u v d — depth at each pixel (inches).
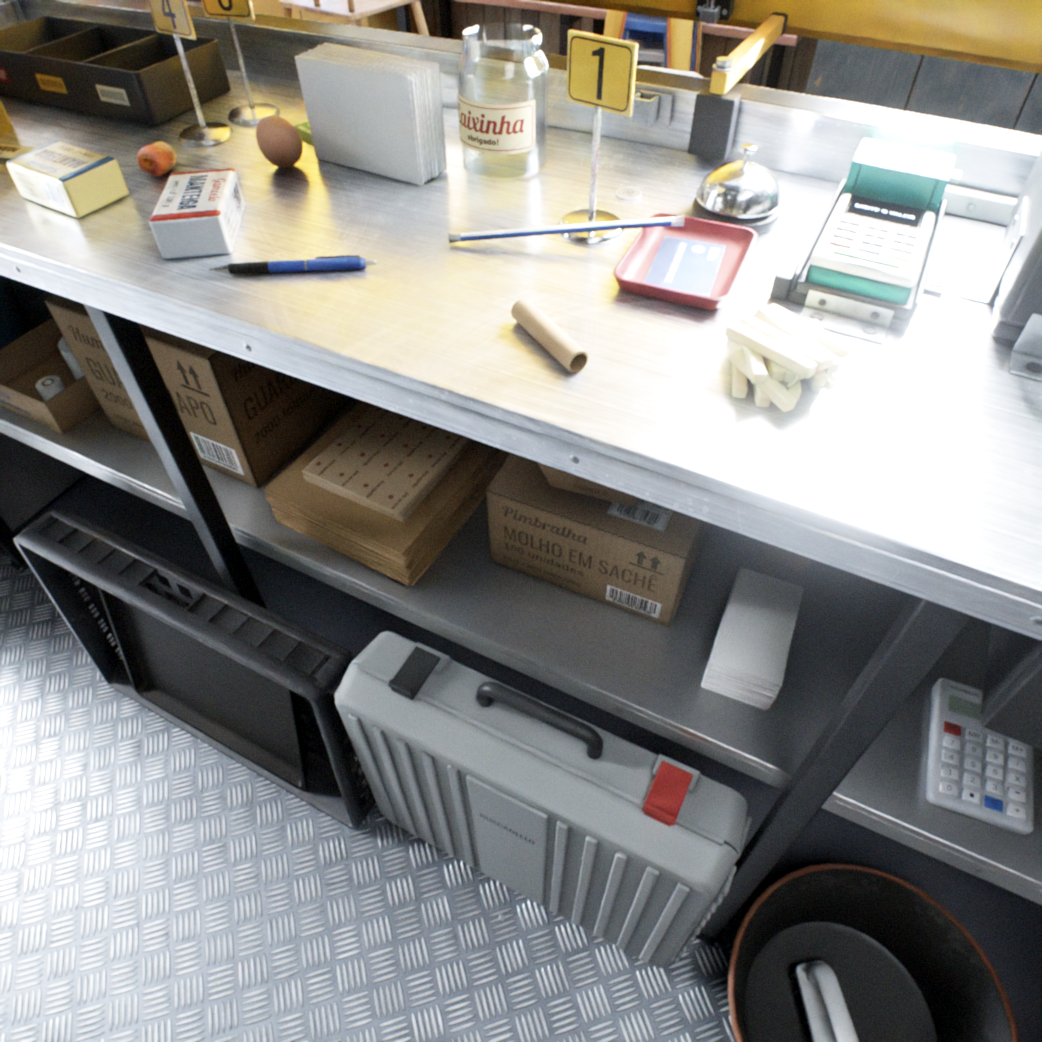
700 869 29.38
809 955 41.70
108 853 45.96
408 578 35.96
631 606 34.68
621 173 29.42
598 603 35.57
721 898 30.88
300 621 57.69
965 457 18.29
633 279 23.77
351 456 38.22
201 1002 40.55
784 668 30.92
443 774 34.85
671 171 29.52
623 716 33.03
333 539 37.06
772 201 25.28
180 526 64.45
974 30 29.81
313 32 35.20
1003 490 17.51
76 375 45.70
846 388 20.14
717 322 22.31
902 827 28.54
